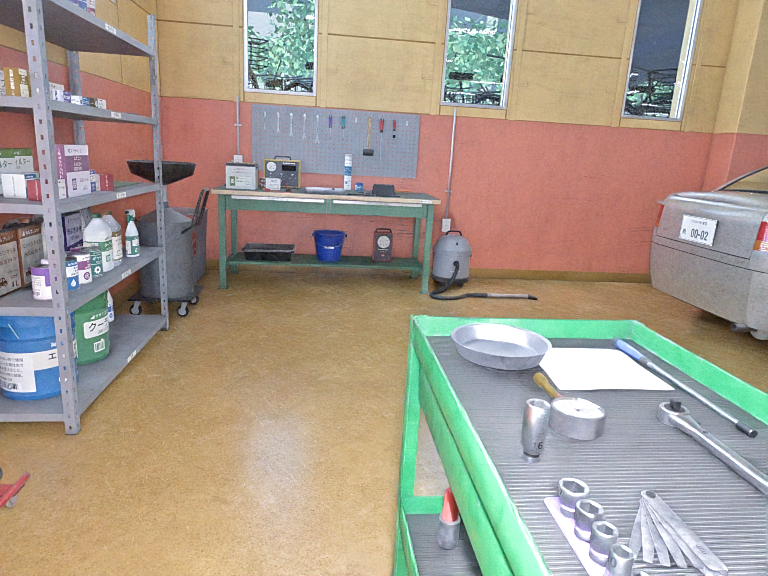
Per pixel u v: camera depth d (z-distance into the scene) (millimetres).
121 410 2329
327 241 4629
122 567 1480
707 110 5117
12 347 2111
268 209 4259
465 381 754
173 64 4525
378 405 2512
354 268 5130
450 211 5092
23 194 2038
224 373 2764
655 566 425
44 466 1907
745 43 4810
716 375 771
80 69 3080
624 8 4803
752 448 616
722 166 5047
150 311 3687
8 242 2100
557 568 417
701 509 500
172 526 1648
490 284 5055
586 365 826
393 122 4788
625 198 5247
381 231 4843
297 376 2779
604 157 5122
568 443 603
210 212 4858
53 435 2106
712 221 3446
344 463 2031
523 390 736
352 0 4550
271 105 4674
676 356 859
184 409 2369
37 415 2085
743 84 4820
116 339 2893
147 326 3121
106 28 2304
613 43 4869
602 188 5197
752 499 519
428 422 825
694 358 818
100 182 2477
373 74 4715
